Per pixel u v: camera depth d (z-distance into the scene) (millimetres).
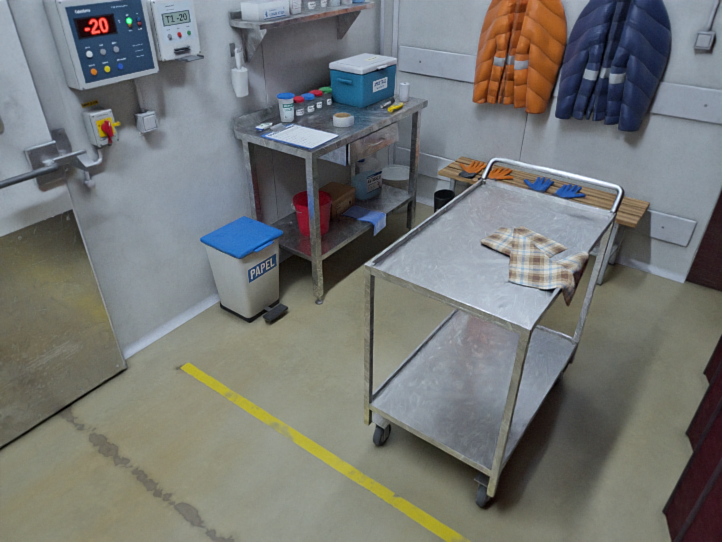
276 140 2602
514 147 3456
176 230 2672
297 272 3273
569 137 3221
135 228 2478
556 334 2400
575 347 2326
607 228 1954
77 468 2114
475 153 3642
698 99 2734
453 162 3574
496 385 2152
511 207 2090
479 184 2254
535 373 2208
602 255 2094
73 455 2165
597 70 2814
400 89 3121
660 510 1959
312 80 3109
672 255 3169
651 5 2615
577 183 3316
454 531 1894
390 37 3581
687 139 2858
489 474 1811
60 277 2139
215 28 2471
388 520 1929
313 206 2664
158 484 2053
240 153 2846
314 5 2736
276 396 2428
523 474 2086
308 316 2913
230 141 2764
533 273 1697
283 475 2085
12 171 1871
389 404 2069
